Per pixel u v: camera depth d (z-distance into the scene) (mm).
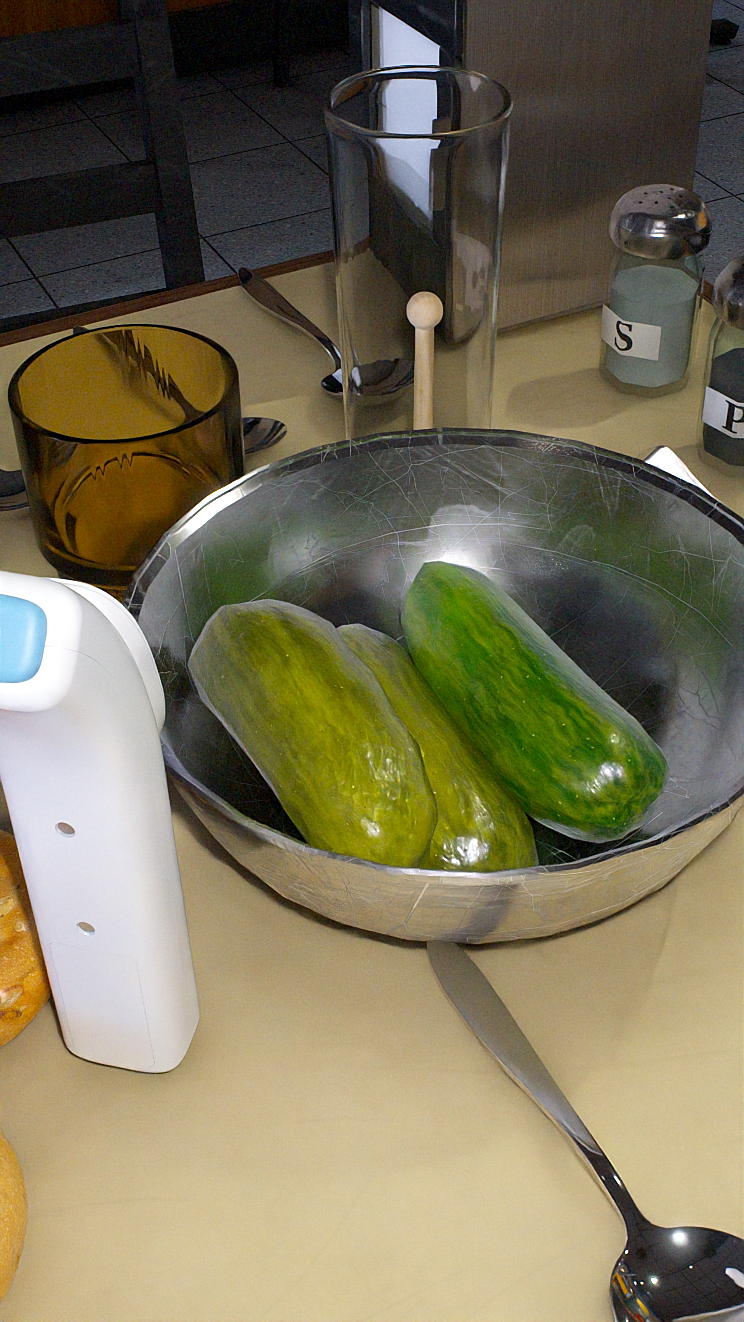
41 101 2882
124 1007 411
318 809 428
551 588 548
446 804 456
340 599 547
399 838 423
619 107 686
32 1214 405
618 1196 397
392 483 543
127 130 2797
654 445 665
